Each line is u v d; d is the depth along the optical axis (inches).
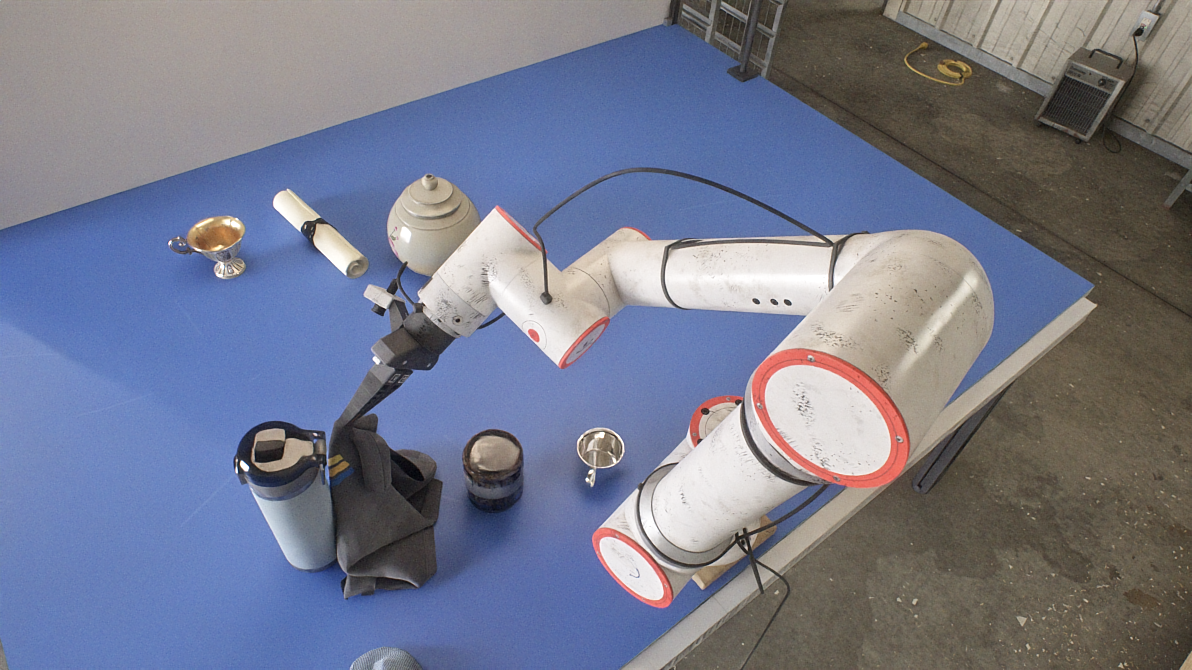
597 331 33.69
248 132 62.44
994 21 147.27
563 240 58.99
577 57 78.39
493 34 71.58
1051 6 138.22
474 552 41.22
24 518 40.56
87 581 38.57
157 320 50.52
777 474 23.89
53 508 41.07
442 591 39.63
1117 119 136.95
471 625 38.56
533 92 73.19
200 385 47.25
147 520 41.02
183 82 56.79
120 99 54.78
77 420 44.88
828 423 20.46
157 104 56.60
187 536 40.59
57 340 48.76
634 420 47.95
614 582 40.67
